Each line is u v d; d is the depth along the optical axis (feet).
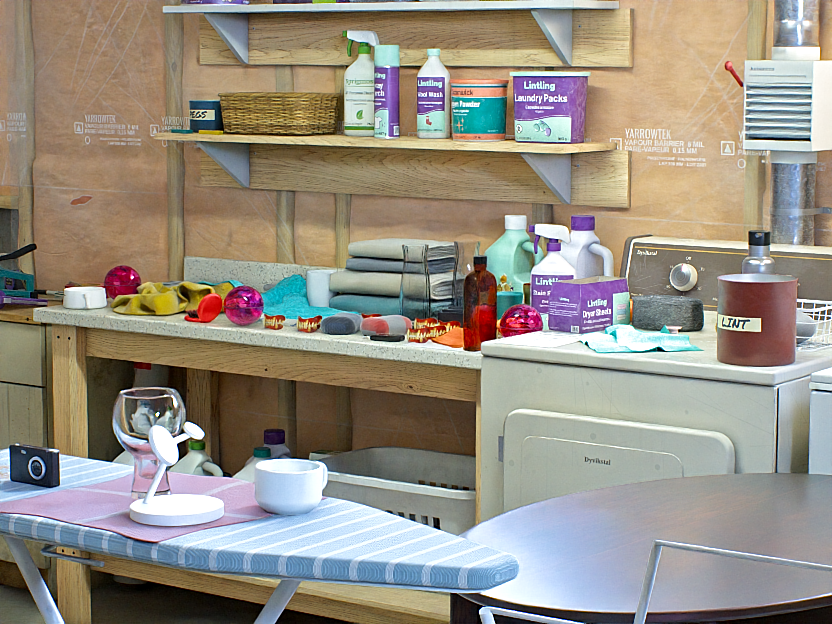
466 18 17.473
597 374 13.987
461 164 17.649
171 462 9.338
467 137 16.888
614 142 16.774
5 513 9.678
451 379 15.863
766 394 13.253
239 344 17.079
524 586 10.228
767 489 12.480
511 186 17.376
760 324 13.339
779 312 13.354
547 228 16.056
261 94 17.978
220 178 19.241
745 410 13.353
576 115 16.498
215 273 19.379
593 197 16.922
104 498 9.983
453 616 10.862
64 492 10.111
